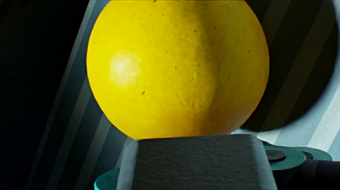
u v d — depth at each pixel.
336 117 0.268
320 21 0.273
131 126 0.260
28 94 0.511
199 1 0.250
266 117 0.294
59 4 0.481
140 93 0.248
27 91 0.508
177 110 0.248
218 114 0.253
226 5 0.254
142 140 0.068
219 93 0.248
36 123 0.533
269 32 0.292
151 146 0.066
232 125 0.264
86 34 0.387
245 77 0.253
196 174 0.059
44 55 0.499
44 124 0.539
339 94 0.267
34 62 0.497
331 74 0.270
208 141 0.067
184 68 0.243
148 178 0.059
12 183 0.554
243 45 0.252
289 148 0.139
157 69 0.243
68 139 0.401
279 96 0.289
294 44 0.283
